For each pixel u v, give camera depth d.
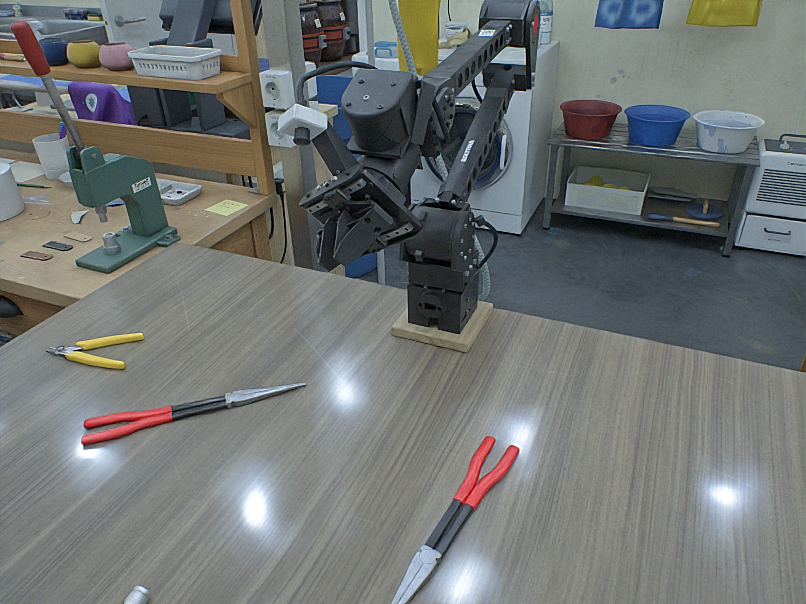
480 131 0.961
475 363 0.891
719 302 2.614
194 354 0.924
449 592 0.591
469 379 0.861
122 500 0.693
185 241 1.377
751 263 2.895
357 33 6.907
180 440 0.771
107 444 0.768
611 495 0.685
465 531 0.649
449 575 0.606
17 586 0.605
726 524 0.650
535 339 0.939
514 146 2.957
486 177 3.043
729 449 0.740
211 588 0.599
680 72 3.037
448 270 0.880
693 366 0.875
